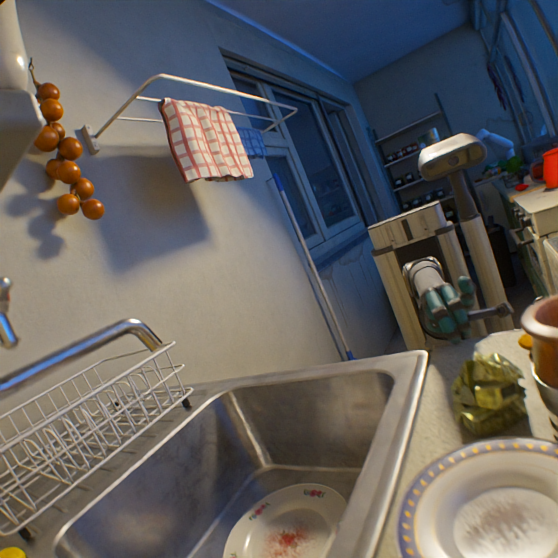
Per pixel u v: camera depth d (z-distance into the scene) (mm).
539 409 272
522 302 2333
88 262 913
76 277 875
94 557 386
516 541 171
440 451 281
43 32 932
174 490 509
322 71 3234
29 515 440
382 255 977
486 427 265
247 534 471
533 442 222
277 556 424
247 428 639
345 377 510
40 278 798
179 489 516
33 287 780
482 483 219
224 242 1396
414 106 3896
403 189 4264
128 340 951
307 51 2885
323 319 1904
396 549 210
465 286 332
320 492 499
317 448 573
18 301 744
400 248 953
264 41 2300
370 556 213
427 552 183
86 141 985
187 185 1308
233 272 1392
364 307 2444
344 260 2374
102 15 1149
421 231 924
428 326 435
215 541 499
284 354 1526
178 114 973
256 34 2223
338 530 247
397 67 3837
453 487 222
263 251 1605
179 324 1109
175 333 1087
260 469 639
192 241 1253
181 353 1085
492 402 260
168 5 1500
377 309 2651
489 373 271
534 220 1060
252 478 625
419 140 3874
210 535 515
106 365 880
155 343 365
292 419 584
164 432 573
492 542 176
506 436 262
